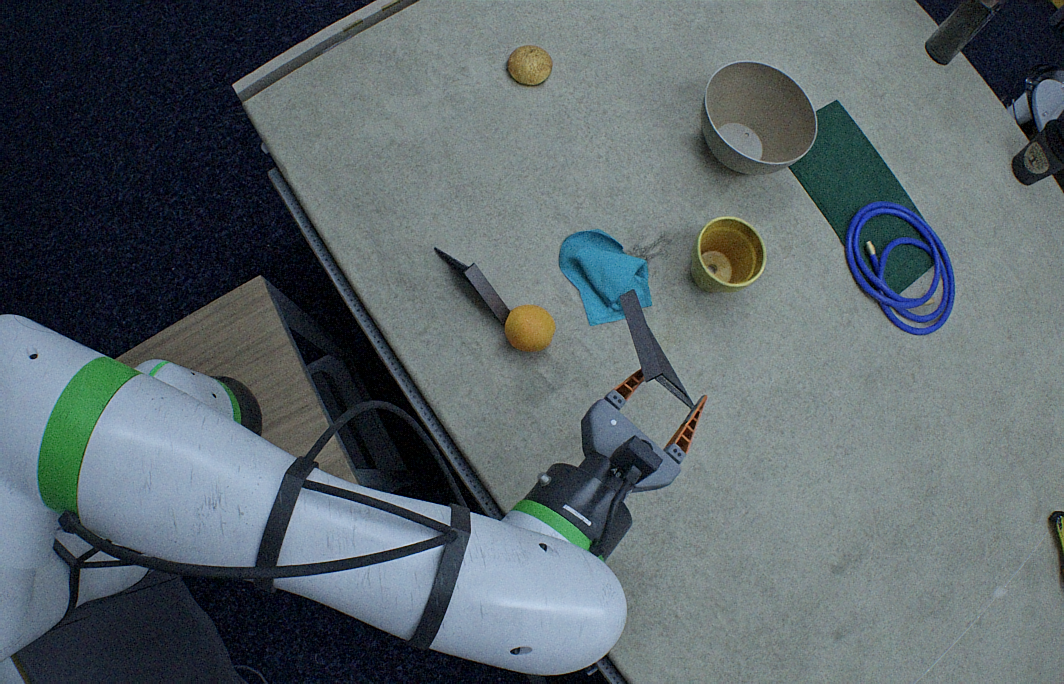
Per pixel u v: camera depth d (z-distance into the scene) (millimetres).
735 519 858
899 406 895
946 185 986
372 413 1577
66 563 472
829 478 871
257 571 279
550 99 1003
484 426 886
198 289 1785
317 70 1016
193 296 1780
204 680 1357
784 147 946
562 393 898
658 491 867
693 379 903
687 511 861
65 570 471
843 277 941
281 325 1006
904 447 880
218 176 1869
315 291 1786
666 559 846
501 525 434
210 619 1547
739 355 912
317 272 1799
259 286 1020
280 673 1540
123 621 1220
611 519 534
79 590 495
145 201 1851
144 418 369
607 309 921
